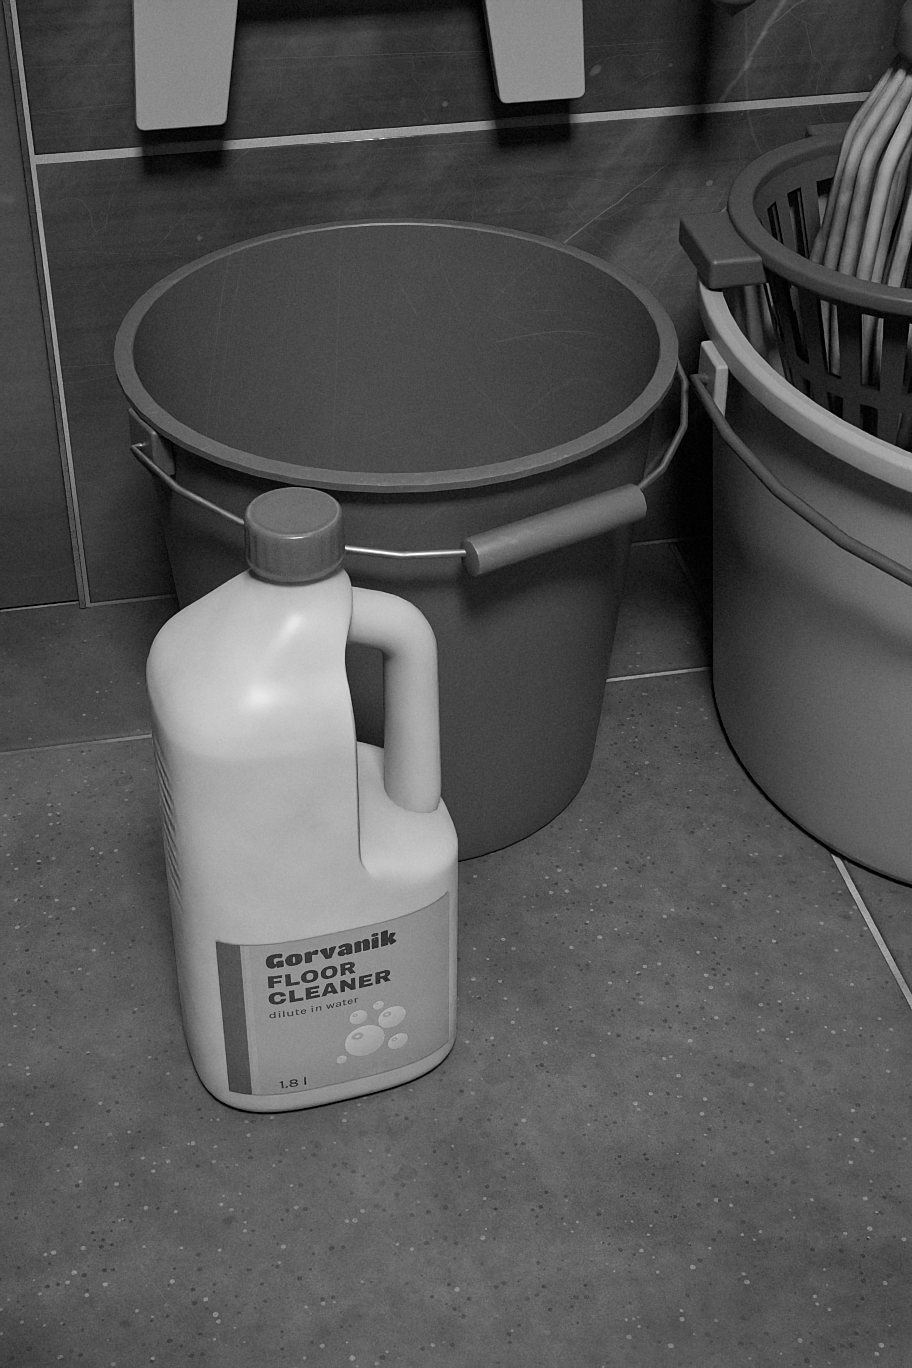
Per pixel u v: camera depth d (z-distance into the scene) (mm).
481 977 1012
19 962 1020
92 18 1052
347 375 1150
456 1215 898
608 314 1071
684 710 1182
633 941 1033
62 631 1242
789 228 1116
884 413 1044
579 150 1147
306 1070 924
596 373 1093
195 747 815
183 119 1058
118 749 1153
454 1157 923
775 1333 850
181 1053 972
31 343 1162
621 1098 951
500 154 1140
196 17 1030
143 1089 955
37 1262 878
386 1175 915
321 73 1092
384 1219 896
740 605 1075
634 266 1197
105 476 1210
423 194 1145
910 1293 866
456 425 1166
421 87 1108
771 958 1023
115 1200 904
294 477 904
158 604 1265
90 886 1064
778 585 1021
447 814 916
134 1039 979
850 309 1002
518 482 922
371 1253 882
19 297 1144
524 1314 857
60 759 1146
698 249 1029
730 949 1028
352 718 818
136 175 1105
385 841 880
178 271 1062
